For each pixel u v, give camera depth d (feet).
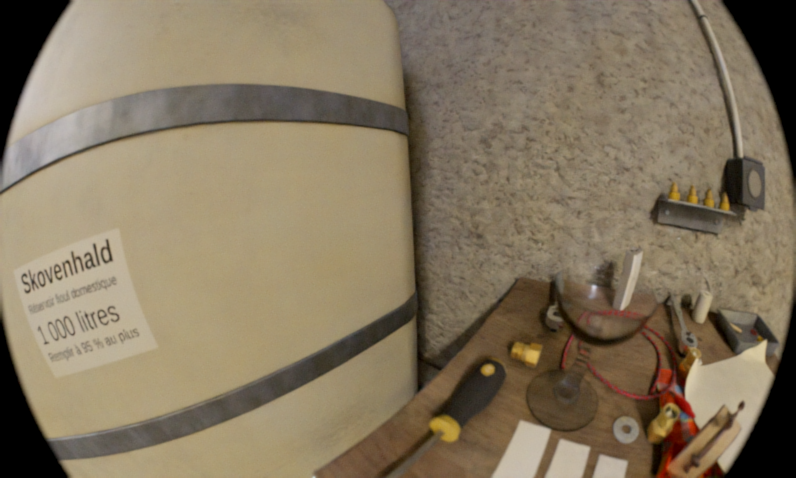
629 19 0.415
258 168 0.696
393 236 1.240
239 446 0.633
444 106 1.631
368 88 0.978
